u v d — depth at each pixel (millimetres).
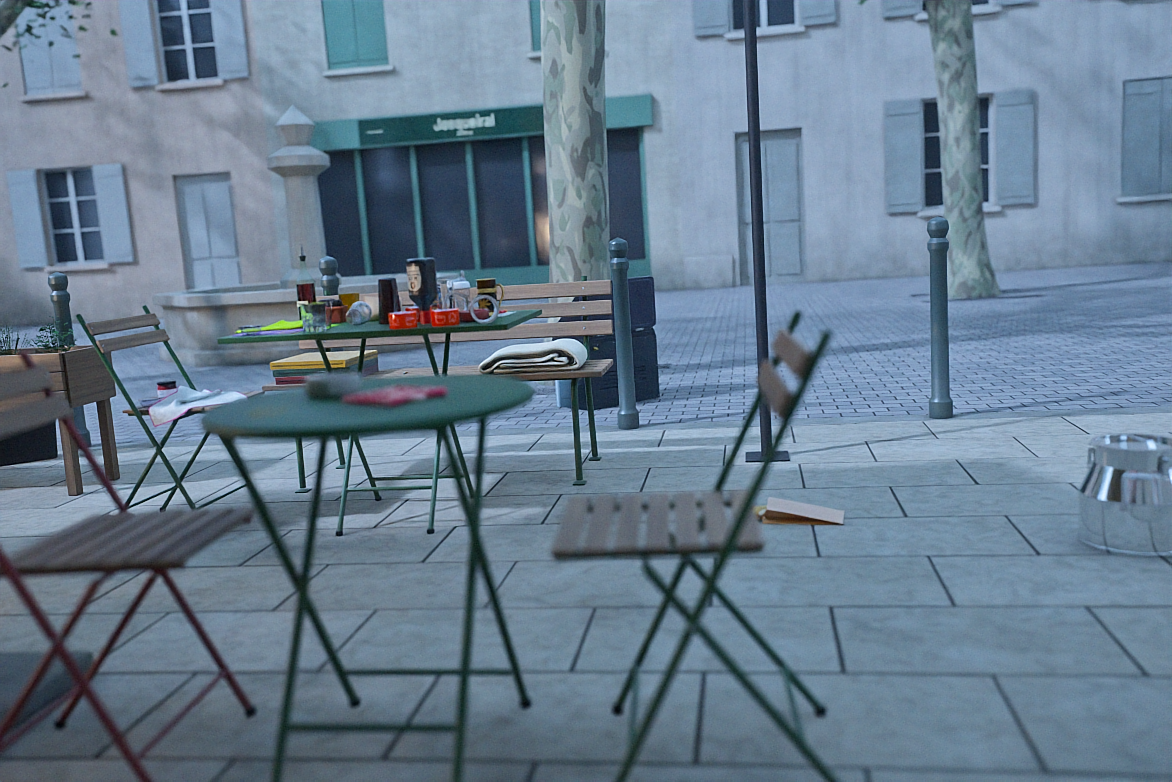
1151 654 2336
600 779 1945
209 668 2588
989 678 2259
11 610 3138
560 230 6884
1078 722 2049
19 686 2409
